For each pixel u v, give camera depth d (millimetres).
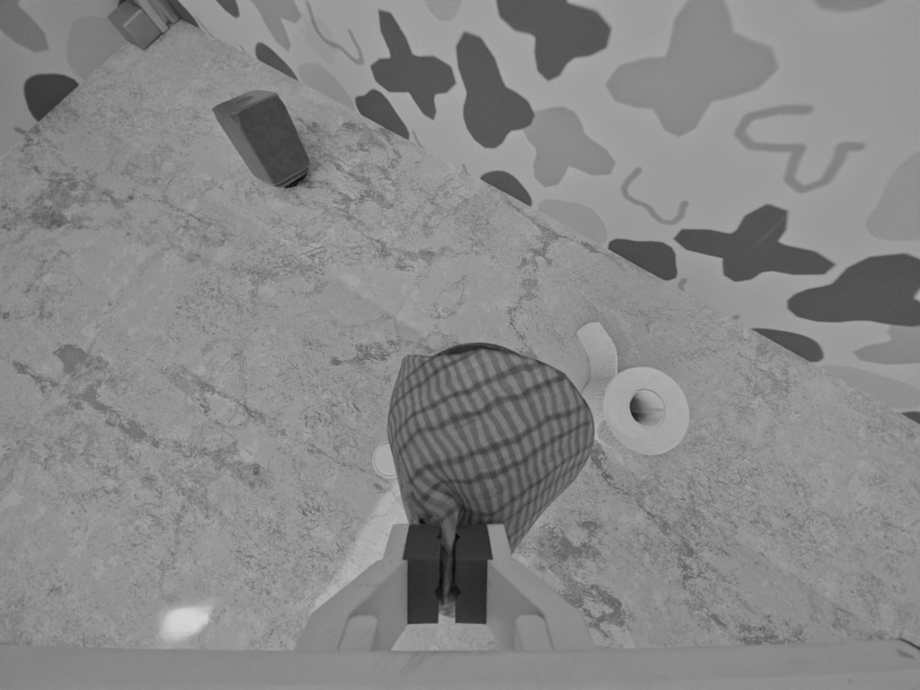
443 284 315
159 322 304
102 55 369
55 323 303
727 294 288
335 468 277
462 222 330
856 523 271
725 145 191
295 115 358
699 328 308
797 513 272
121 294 310
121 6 358
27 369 293
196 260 318
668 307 312
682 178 222
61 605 252
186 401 288
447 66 249
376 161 346
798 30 138
